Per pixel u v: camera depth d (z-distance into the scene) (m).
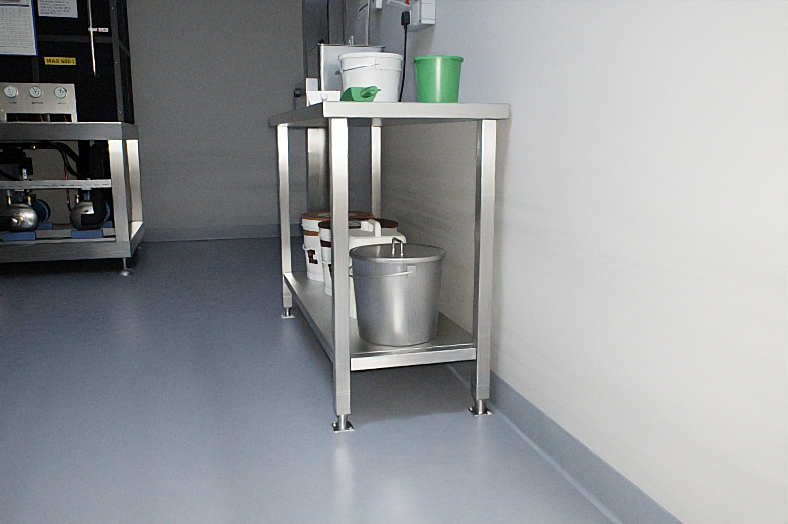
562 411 1.610
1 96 3.640
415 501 1.482
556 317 1.615
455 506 1.462
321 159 5.191
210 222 5.247
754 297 1.027
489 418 1.919
